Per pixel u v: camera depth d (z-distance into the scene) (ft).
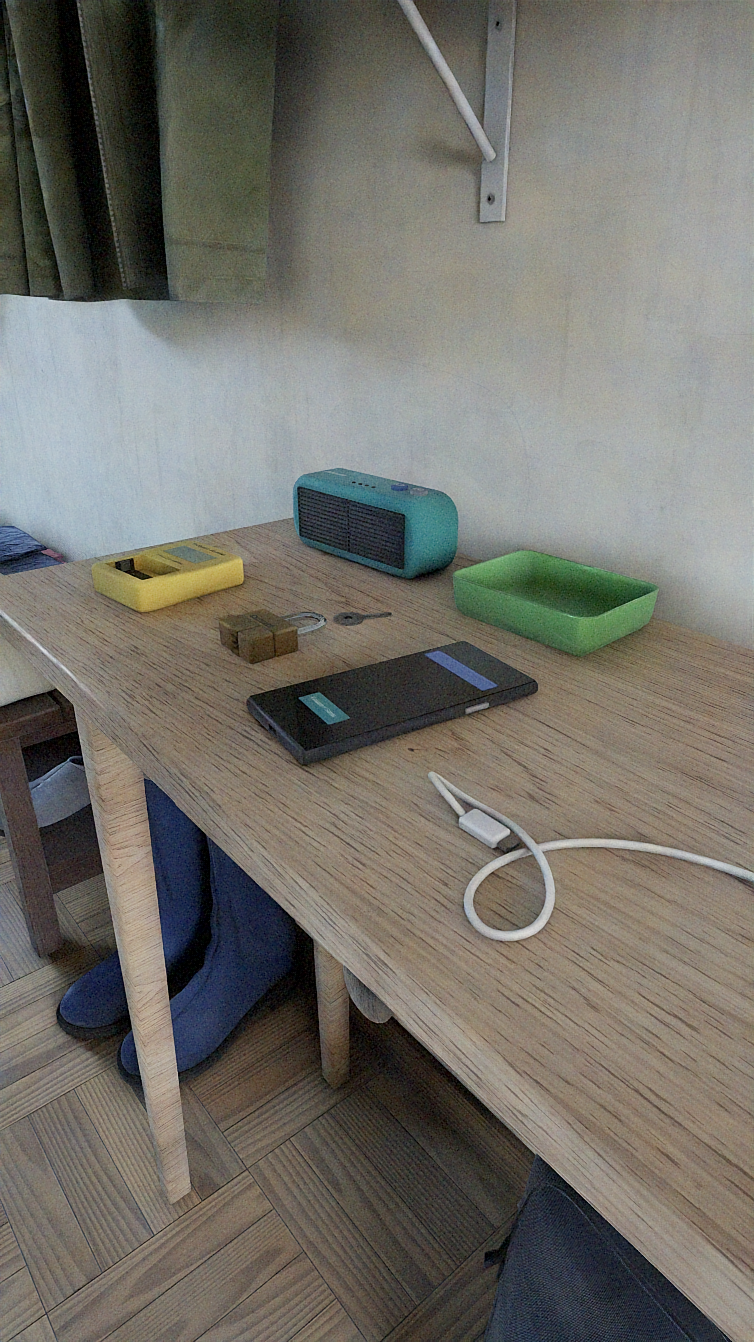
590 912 1.036
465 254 2.170
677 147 1.675
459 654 1.673
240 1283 2.886
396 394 2.523
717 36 1.562
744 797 1.265
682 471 1.861
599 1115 0.785
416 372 2.430
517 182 1.988
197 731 1.449
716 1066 0.834
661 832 1.186
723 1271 0.670
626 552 2.035
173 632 1.853
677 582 1.948
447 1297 2.846
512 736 1.433
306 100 2.476
